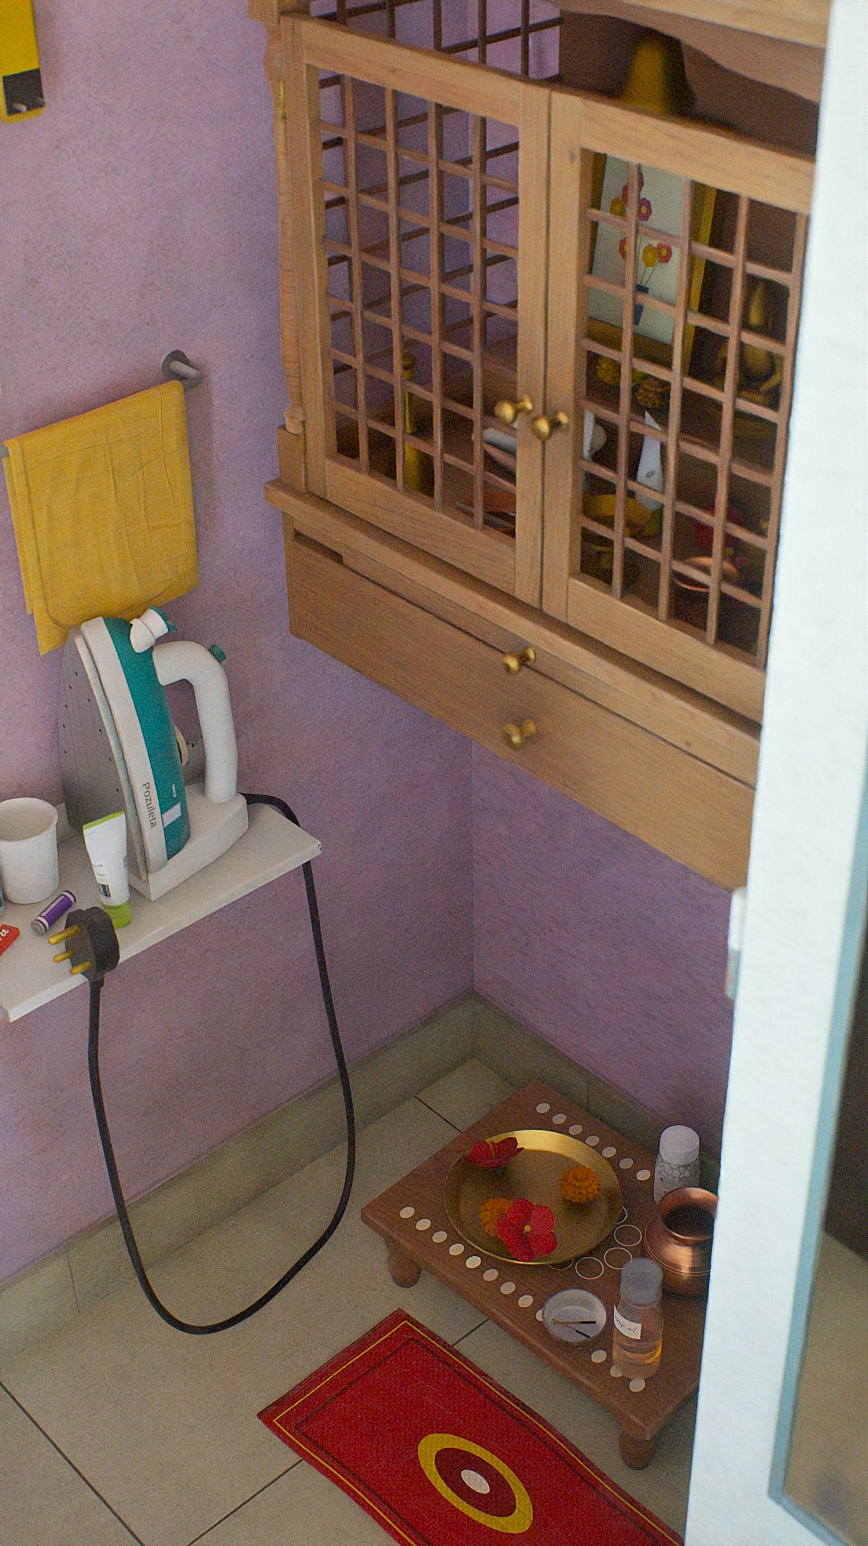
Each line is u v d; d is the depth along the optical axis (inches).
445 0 67.28
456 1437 77.64
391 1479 76.07
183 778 74.36
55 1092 77.04
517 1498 75.33
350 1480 76.07
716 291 64.12
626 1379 74.78
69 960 66.02
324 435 61.89
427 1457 76.92
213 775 70.45
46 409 63.17
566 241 50.24
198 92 62.03
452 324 66.79
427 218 54.40
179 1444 77.84
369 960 87.38
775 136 59.82
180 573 67.41
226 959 80.69
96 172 60.72
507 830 86.48
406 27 66.62
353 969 86.86
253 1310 82.72
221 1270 85.10
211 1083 83.43
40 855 67.47
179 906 68.29
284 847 70.99
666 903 79.95
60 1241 81.04
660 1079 85.28
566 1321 77.07
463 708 61.51
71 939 64.96
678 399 49.69
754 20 42.71
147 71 60.45
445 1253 80.06
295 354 61.49
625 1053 86.51
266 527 71.97
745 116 60.37
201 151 63.05
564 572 55.61
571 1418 78.49
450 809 86.77
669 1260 76.59
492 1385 79.60
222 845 70.33
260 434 69.86
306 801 79.94
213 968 80.37
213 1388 80.02
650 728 54.88
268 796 73.15
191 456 68.12
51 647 64.91
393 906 86.91
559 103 48.50
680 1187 78.04
